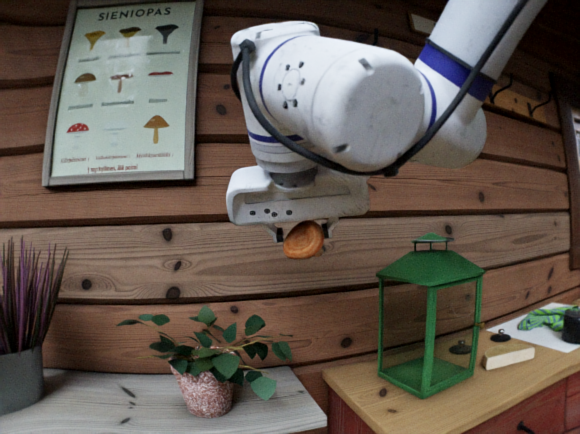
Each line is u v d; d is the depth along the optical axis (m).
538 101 0.994
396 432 0.429
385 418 0.478
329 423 0.714
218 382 0.468
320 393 0.725
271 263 0.704
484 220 0.868
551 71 1.045
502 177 0.898
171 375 0.633
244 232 0.692
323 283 0.733
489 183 0.879
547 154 0.989
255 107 0.277
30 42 0.561
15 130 0.554
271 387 0.436
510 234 0.902
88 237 0.605
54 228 0.593
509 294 0.899
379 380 0.635
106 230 0.620
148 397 0.519
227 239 0.682
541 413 0.496
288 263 0.714
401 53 0.812
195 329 0.658
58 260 0.583
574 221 1.012
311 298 0.734
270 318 0.700
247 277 0.690
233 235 0.685
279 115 0.301
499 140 0.903
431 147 0.311
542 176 0.970
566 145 1.016
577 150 1.070
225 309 0.677
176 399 0.525
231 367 0.394
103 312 0.608
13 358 0.388
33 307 0.457
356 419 0.575
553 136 1.011
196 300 0.670
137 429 0.402
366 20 0.789
